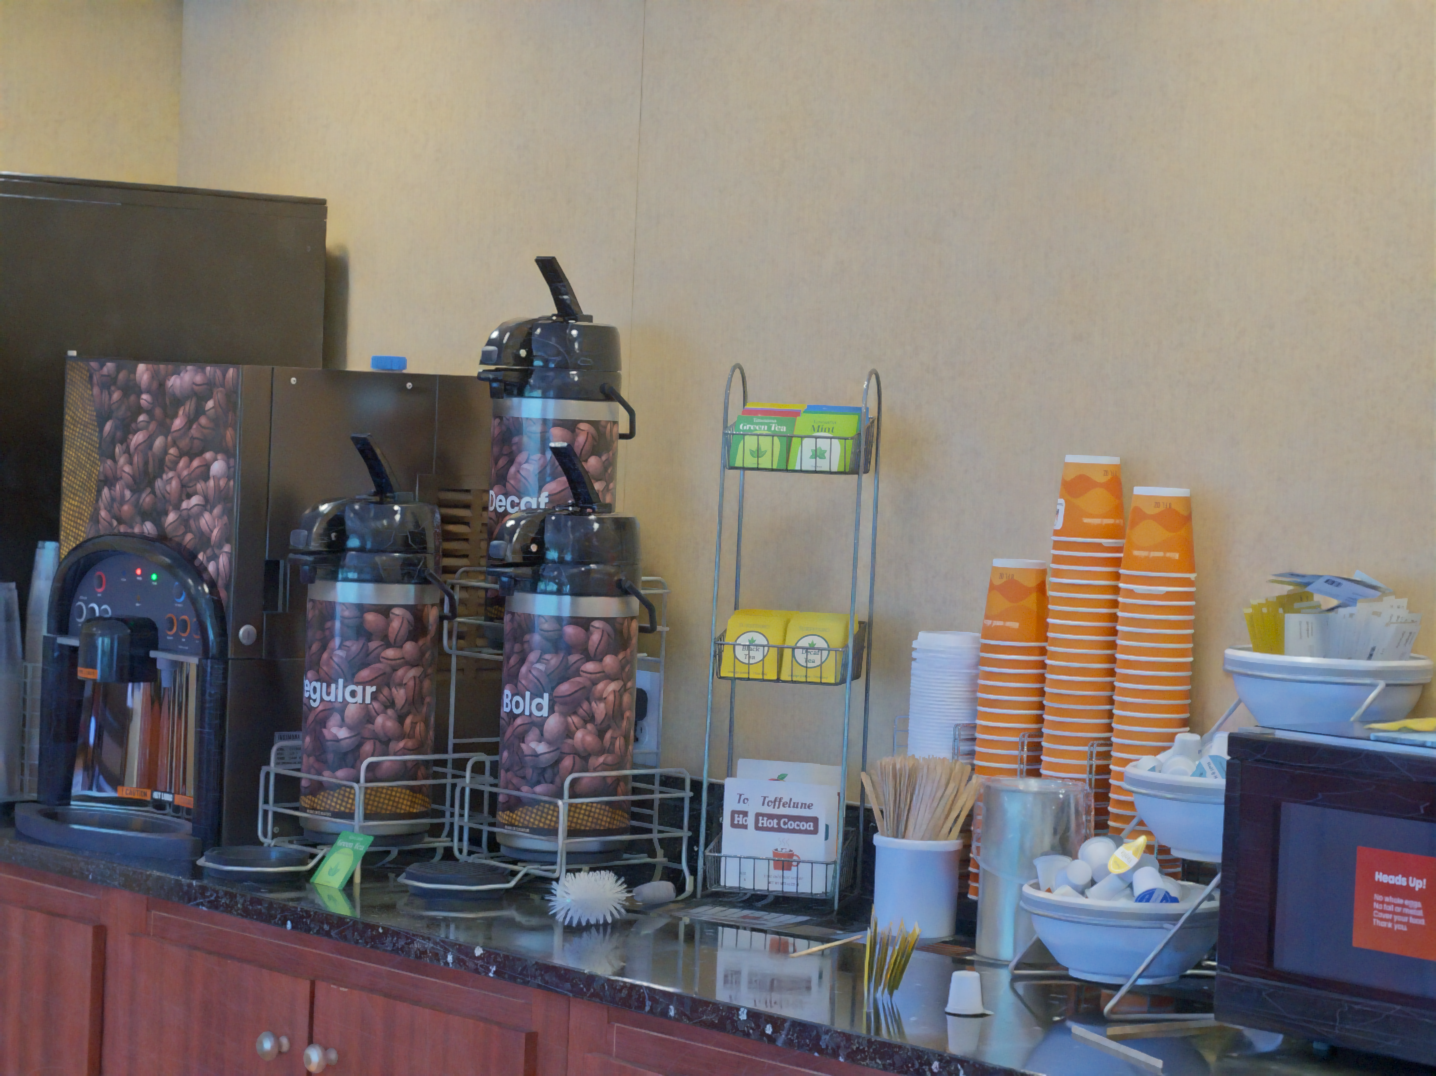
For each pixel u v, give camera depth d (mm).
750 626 4131
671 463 4516
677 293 4509
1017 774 3928
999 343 4099
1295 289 3784
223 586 4304
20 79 5160
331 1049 3911
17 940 4397
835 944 3822
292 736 4359
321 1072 3931
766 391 4387
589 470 4346
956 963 3735
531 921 3901
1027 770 3952
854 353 4274
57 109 5202
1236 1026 3327
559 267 4372
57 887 4377
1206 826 3502
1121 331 3963
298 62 5114
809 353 4331
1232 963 3319
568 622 4107
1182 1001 3555
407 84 4925
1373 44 3711
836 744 4292
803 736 4335
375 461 4241
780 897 4171
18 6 5151
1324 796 3241
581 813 4118
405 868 4282
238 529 4292
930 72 4184
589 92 4639
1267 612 3640
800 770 4185
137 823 4490
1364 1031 3201
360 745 4187
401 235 4932
